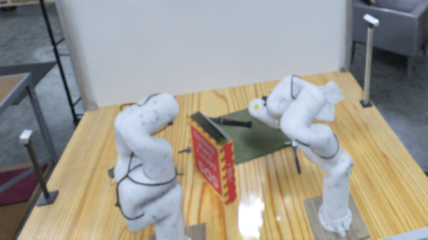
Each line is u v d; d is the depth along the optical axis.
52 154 2.252
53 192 1.425
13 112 3.162
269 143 1.671
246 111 1.905
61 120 3.039
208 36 1.993
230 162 1.302
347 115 1.859
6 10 5.721
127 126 0.919
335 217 1.228
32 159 1.324
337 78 2.203
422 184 1.433
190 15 1.926
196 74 2.056
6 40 4.634
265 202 1.371
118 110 1.946
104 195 1.419
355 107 1.922
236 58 2.082
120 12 1.831
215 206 1.359
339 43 2.219
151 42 1.926
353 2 5.718
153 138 0.952
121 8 1.826
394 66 3.768
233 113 1.892
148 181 0.972
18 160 2.609
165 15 1.893
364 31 3.612
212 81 2.096
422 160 2.518
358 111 1.888
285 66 2.182
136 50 1.921
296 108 1.024
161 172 0.975
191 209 1.349
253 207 1.351
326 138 1.026
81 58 1.864
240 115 1.874
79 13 1.785
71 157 1.620
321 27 2.149
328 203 1.220
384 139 1.683
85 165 1.572
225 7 1.959
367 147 1.636
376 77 3.570
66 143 2.768
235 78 2.126
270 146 1.652
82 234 1.263
